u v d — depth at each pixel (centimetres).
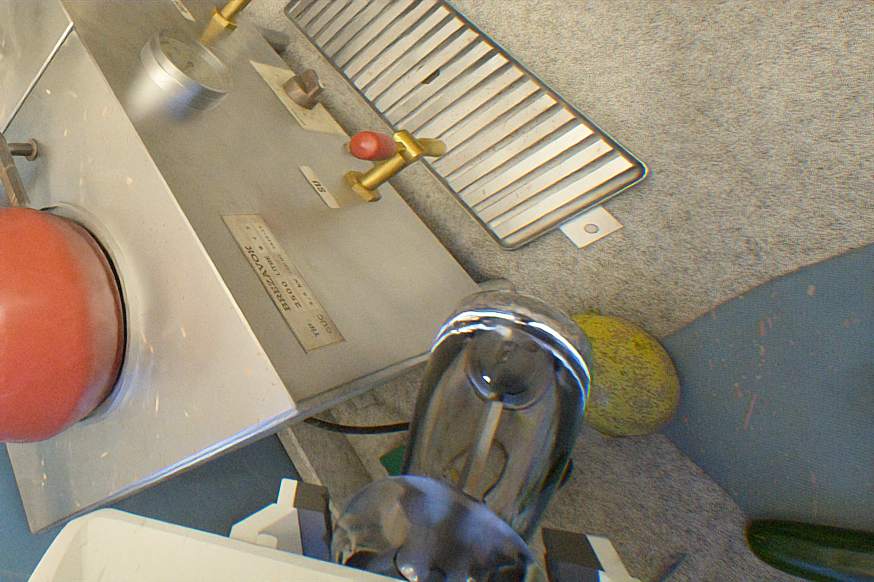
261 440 60.0
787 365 39.7
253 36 58.9
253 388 26.0
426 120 57.8
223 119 41.2
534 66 52.3
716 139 43.1
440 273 41.8
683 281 44.0
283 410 24.7
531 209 50.6
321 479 57.6
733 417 41.5
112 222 34.5
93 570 15.5
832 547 36.0
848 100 38.5
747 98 42.0
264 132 43.3
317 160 44.8
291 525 18.0
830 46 39.2
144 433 31.3
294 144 44.7
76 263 31.3
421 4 58.9
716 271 42.7
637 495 45.3
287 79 54.7
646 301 45.5
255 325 27.1
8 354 28.1
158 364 30.8
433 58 57.7
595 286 48.0
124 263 33.2
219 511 51.8
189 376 29.0
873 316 37.1
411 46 59.5
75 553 16.0
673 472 43.8
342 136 51.6
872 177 37.5
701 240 43.4
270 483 56.8
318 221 37.7
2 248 30.8
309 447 59.8
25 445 40.6
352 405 63.5
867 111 37.9
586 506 47.6
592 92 48.9
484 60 55.3
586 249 48.6
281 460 59.5
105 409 33.0
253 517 17.9
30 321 28.8
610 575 14.4
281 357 26.4
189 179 33.2
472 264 55.2
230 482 54.5
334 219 39.1
